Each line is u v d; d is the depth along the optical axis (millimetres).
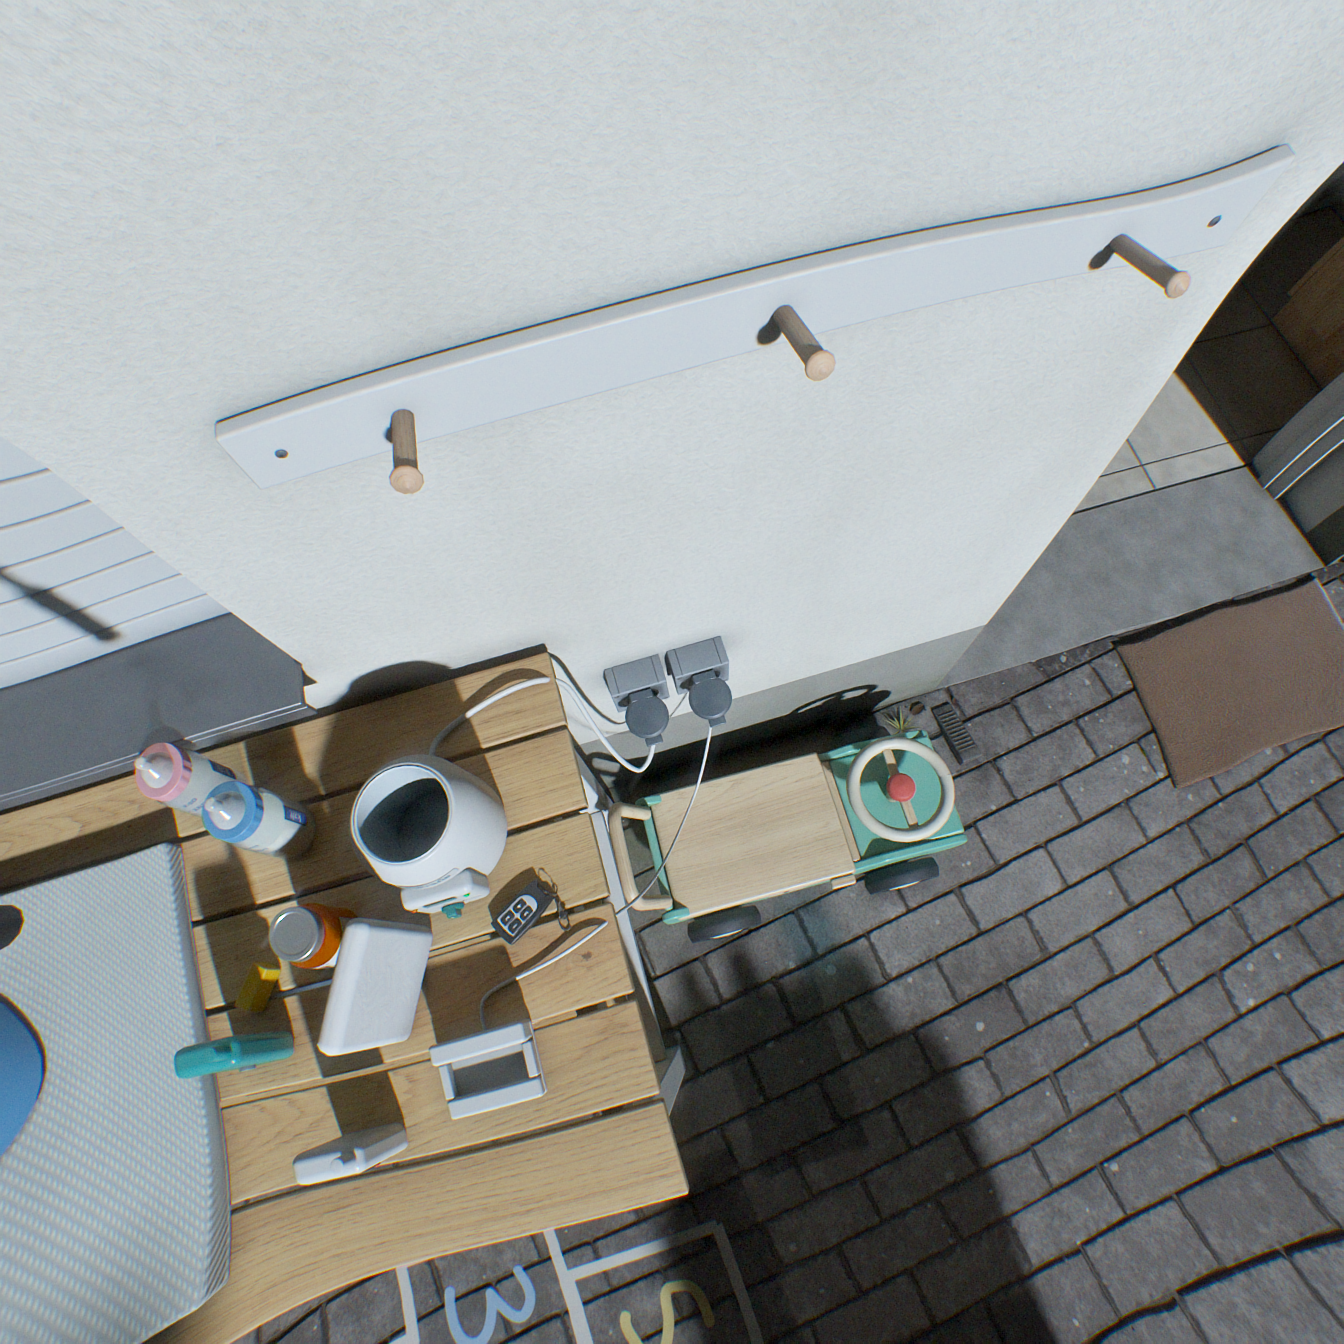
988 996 1490
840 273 500
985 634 1732
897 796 1334
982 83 410
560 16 325
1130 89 440
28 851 847
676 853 1393
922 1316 1310
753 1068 1471
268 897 822
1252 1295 1317
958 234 499
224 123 325
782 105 396
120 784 870
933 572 1067
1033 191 494
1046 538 1072
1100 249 537
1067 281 589
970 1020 1478
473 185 391
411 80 331
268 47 307
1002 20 382
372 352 472
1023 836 1586
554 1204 714
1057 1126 1404
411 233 406
